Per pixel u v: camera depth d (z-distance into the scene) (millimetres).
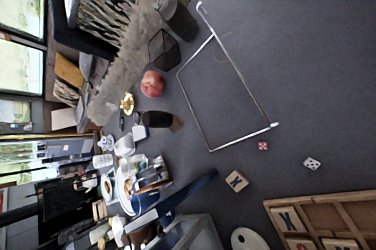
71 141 2421
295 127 236
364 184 187
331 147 207
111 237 689
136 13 438
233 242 299
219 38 329
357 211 186
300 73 230
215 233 336
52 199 1242
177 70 428
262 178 272
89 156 2995
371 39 181
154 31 450
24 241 1321
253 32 278
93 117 860
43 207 1194
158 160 485
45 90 2049
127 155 647
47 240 1417
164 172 464
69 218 1606
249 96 286
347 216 188
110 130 831
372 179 183
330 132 208
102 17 1004
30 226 1386
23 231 1342
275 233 259
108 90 666
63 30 955
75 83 1842
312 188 223
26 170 2603
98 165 742
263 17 265
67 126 2166
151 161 505
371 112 182
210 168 354
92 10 945
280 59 248
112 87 649
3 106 1905
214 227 343
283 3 243
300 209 221
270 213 250
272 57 256
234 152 310
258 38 272
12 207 1359
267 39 261
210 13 344
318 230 210
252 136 283
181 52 415
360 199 180
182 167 423
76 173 1856
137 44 486
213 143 346
